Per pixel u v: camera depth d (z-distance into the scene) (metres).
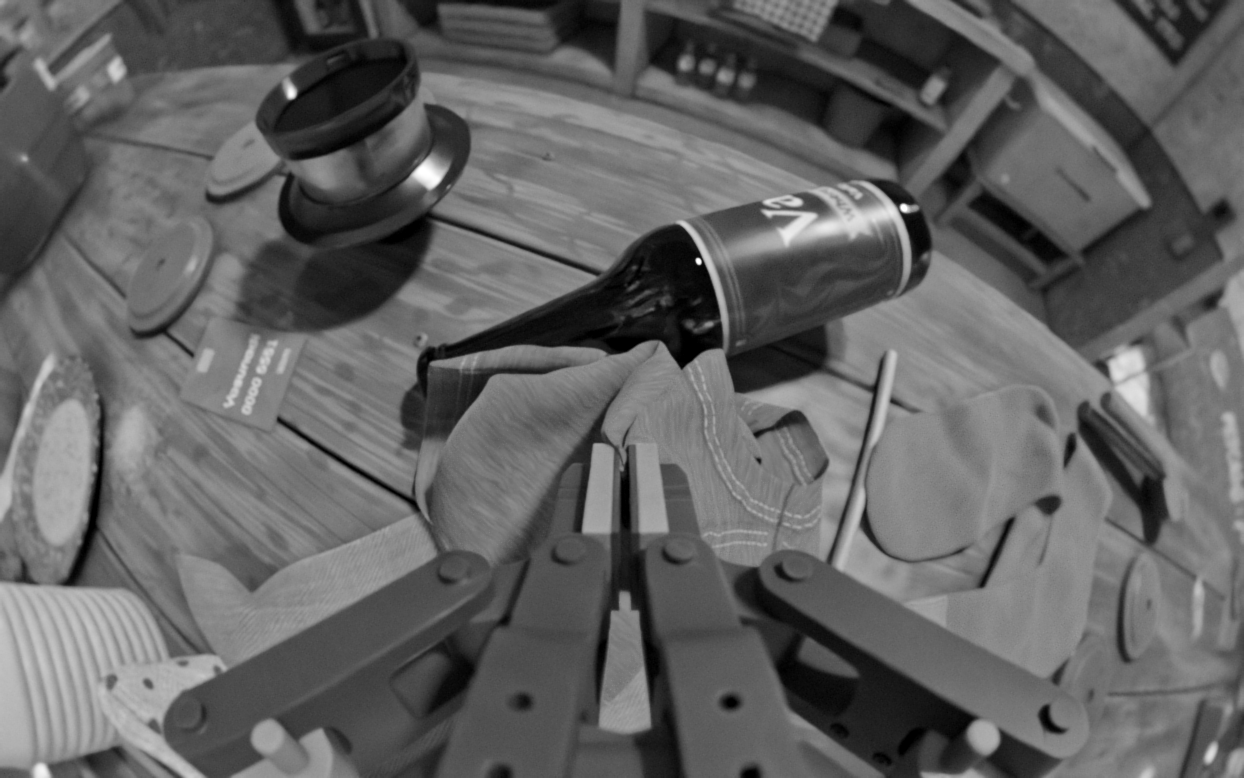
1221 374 0.944
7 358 0.153
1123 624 0.155
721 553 0.133
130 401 0.168
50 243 0.202
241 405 0.176
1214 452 0.928
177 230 0.197
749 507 0.153
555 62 1.560
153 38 0.873
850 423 0.201
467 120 0.256
